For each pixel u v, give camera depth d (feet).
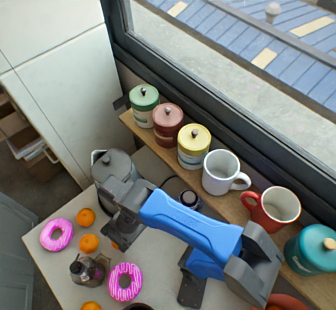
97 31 2.150
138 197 1.586
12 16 1.660
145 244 2.632
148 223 1.548
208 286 2.413
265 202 1.960
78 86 2.377
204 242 1.299
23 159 5.602
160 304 2.349
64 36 1.982
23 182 6.189
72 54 2.127
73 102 2.456
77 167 3.145
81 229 2.735
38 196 5.984
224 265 1.229
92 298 2.392
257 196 1.738
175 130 2.086
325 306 1.632
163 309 2.328
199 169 2.177
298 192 1.731
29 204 5.887
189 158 2.001
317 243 1.515
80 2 1.901
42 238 2.580
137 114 2.264
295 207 1.710
